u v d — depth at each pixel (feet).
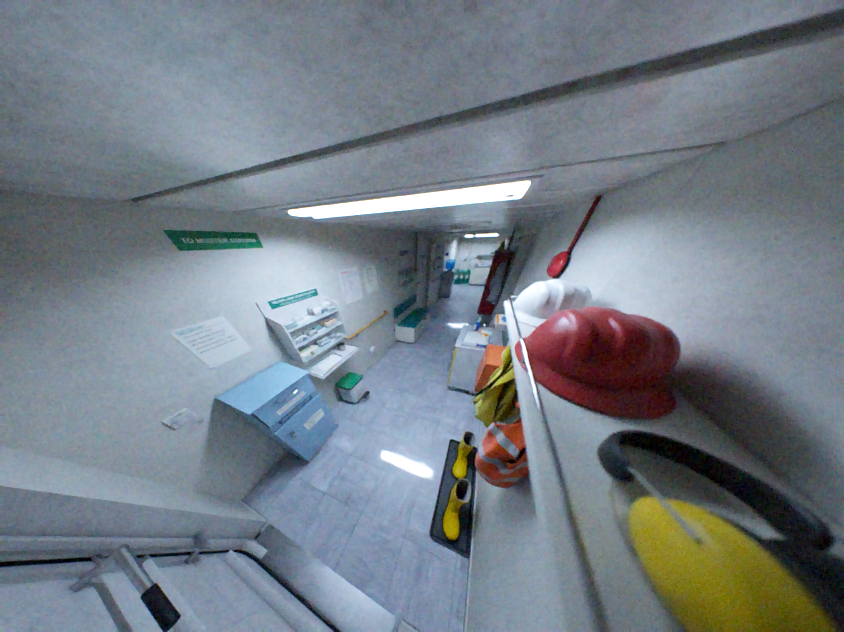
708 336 0.931
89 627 1.336
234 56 0.499
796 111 0.799
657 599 0.426
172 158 1.048
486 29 0.453
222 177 1.425
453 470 4.544
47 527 1.550
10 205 1.529
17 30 0.426
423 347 10.098
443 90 0.632
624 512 0.561
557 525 0.540
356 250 5.609
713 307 0.943
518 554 1.981
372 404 6.618
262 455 4.424
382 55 0.508
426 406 6.473
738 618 0.307
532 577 1.678
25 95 0.602
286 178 1.411
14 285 1.616
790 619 0.289
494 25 0.445
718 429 0.791
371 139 0.964
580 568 0.417
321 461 4.922
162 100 0.639
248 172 1.323
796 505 0.482
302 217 3.433
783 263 0.760
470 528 3.644
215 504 3.226
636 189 1.754
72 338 1.916
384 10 0.410
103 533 1.841
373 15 0.418
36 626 1.205
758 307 0.794
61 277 1.787
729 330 0.862
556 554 0.491
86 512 1.713
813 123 0.785
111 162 1.074
